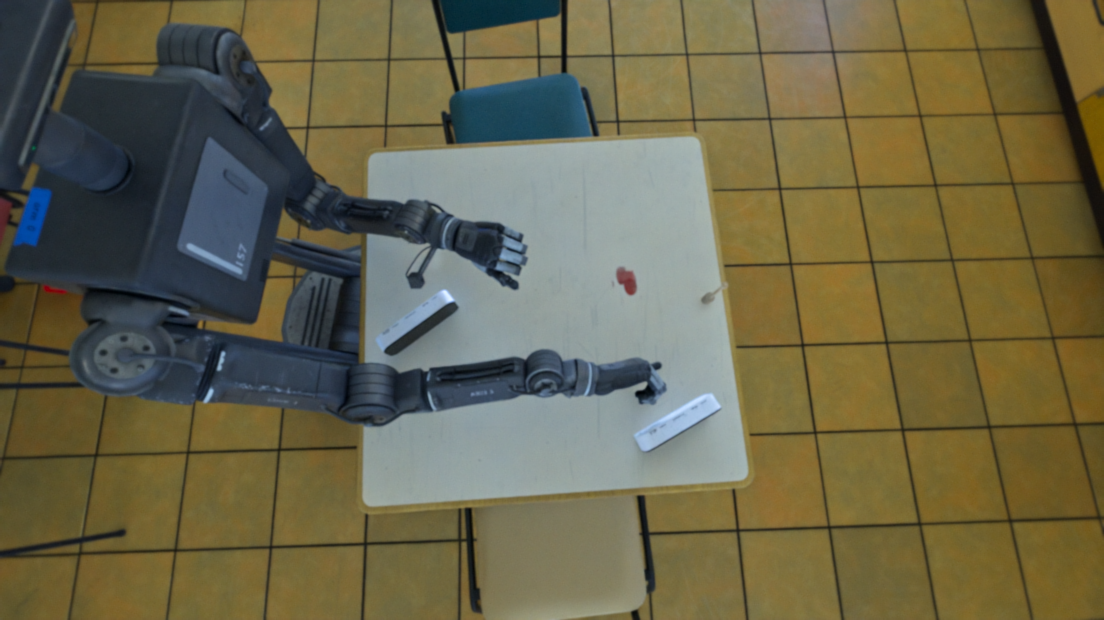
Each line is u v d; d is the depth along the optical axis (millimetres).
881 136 1903
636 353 947
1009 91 1955
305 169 893
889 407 1674
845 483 1617
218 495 1585
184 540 1554
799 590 1544
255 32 1973
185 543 1552
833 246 1800
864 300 1756
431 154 1035
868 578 1554
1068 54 1839
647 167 1034
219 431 1629
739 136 1896
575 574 1136
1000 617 1534
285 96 1910
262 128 776
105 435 1622
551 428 913
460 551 1559
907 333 1731
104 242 557
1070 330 1742
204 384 630
